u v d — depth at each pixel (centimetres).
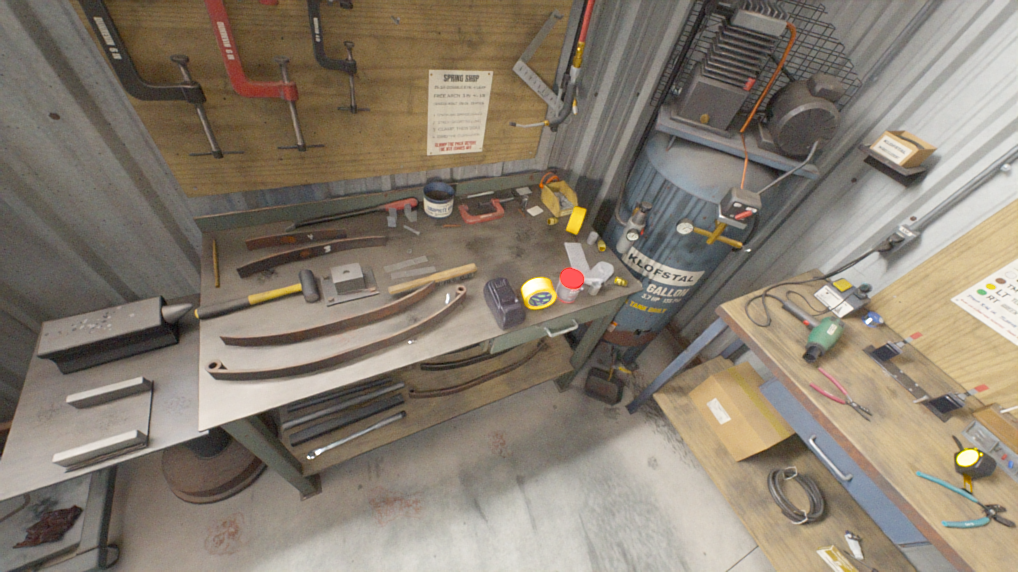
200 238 123.4
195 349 109.6
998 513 96.9
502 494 161.2
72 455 84.6
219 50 86.4
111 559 124.4
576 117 154.2
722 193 124.5
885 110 127.3
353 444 142.2
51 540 127.1
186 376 104.3
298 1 86.0
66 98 83.7
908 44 119.3
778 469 158.0
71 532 130.7
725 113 121.3
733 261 189.5
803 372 116.5
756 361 191.5
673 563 155.2
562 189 159.3
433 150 129.9
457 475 163.0
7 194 91.6
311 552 138.3
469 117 126.5
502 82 122.3
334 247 119.8
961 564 88.8
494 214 144.5
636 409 193.6
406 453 165.3
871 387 117.1
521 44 115.7
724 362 196.4
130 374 102.2
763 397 162.2
